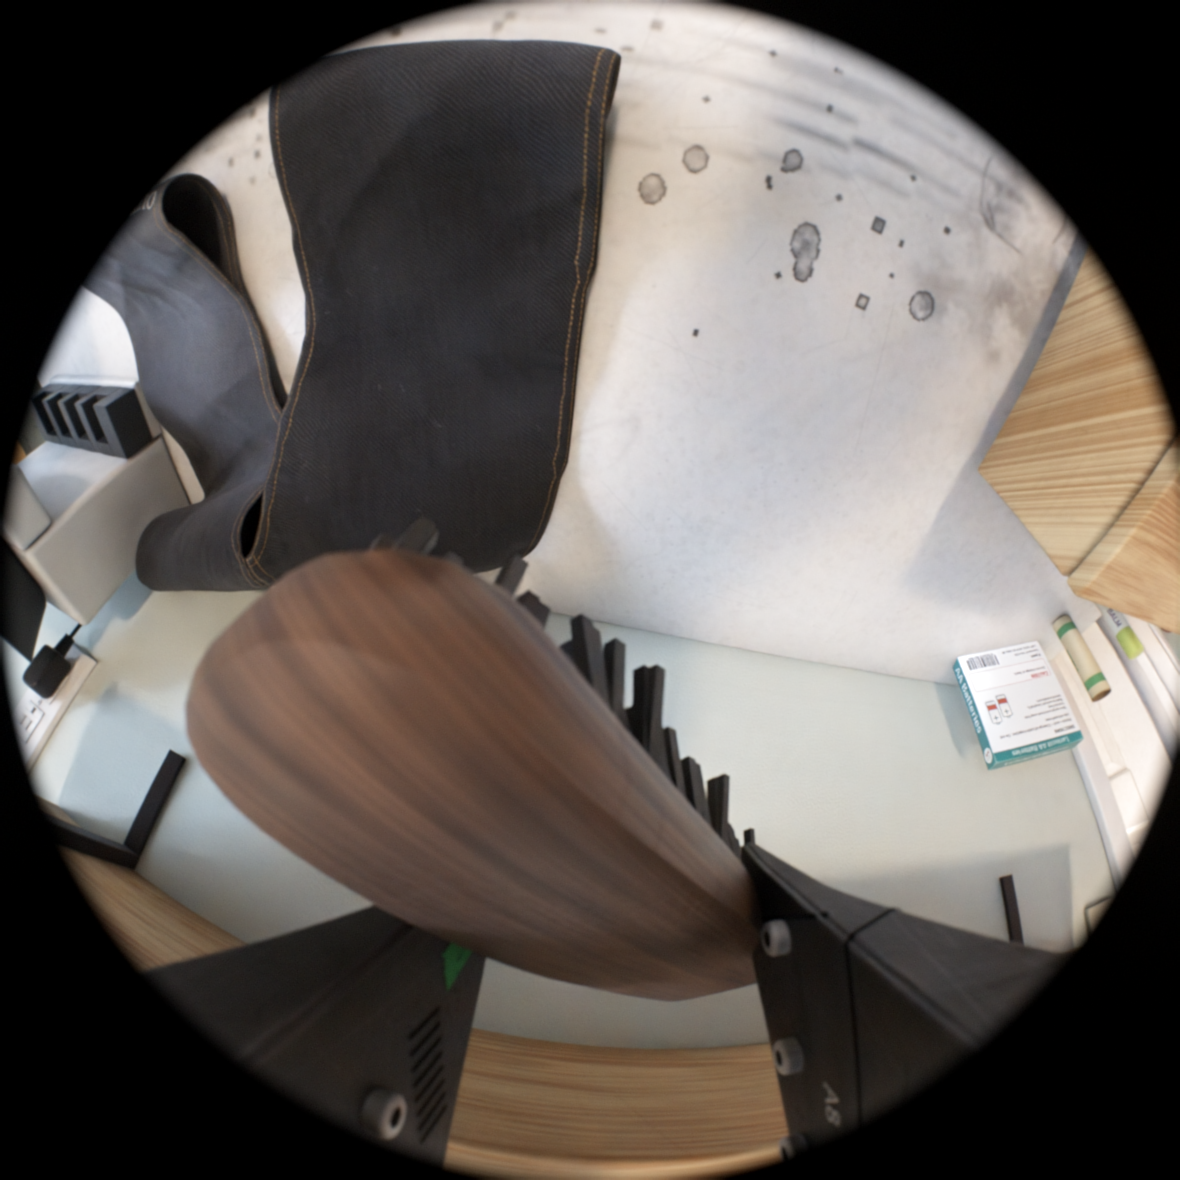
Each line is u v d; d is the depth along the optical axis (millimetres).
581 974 60
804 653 321
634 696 65
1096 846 212
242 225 129
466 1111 62
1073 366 102
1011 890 192
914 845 226
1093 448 98
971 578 239
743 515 237
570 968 57
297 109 76
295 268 151
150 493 231
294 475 182
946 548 226
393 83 74
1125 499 85
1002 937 170
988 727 249
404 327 171
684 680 301
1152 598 97
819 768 265
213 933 119
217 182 108
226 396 187
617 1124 65
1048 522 124
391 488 201
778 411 189
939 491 200
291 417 176
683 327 168
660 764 60
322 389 180
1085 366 96
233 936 130
